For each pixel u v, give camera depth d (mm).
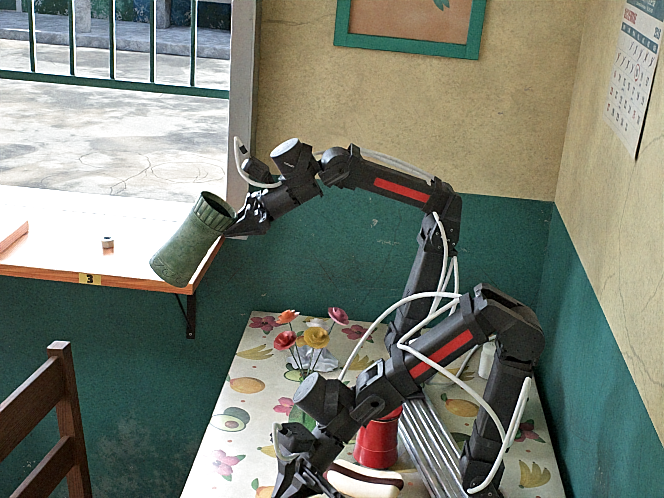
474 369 2139
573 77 2130
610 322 1576
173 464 2619
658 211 1359
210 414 2548
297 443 1385
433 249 1810
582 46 2081
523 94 2155
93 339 2498
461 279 2336
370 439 1713
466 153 2218
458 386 2058
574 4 2073
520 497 1685
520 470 1766
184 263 1757
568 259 1995
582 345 1774
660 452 1237
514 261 2305
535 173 2220
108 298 2449
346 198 2287
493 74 2145
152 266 1769
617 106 1679
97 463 2643
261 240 2348
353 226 2312
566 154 2143
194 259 1762
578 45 2104
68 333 2498
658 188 1371
